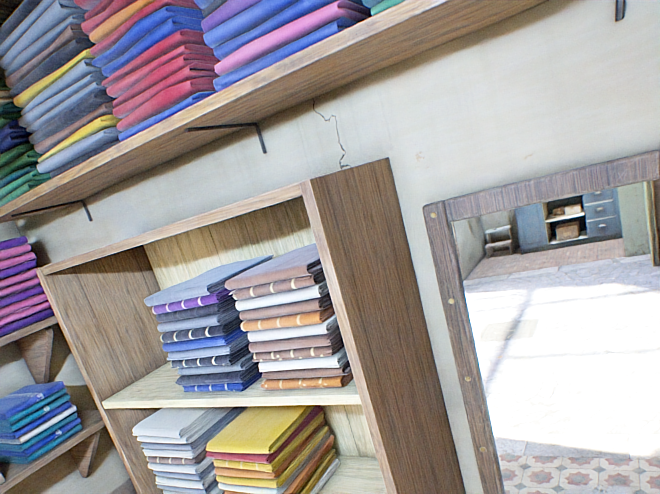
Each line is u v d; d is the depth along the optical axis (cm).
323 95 101.7
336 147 104.8
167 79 87.9
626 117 78.5
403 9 63.7
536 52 80.8
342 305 79.9
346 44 69.1
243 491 117.8
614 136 80.3
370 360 86.2
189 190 129.0
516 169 89.8
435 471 107.7
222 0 77.9
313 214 75.9
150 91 90.6
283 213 116.5
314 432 125.8
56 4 92.7
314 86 90.9
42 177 119.7
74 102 102.0
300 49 74.3
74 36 95.0
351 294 82.2
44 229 166.6
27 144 117.7
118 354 134.7
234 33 79.1
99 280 131.6
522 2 72.8
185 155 125.1
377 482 122.2
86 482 189.2
